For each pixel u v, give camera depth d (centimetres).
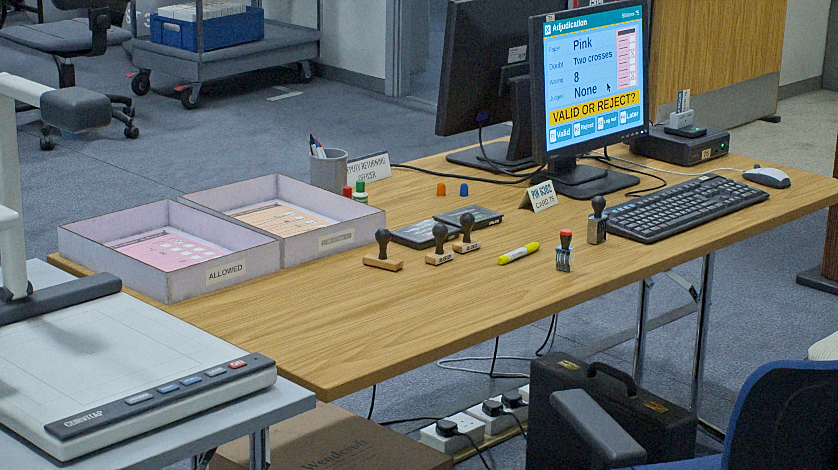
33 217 519.4
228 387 215.0
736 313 446.7
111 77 725.0
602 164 340.7
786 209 311.3
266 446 266.2
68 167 578.2
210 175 571.7
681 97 343.8
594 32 314.8
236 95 695.2
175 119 651.1
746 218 304.9
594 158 344.9
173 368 219.0
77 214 523.5
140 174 571.2
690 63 614.0
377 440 306.5
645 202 305.0
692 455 310.5
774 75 669.8
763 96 666.8
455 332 244.5
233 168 581.3
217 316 249.0
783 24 664.9
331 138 626.3
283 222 295.2
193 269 255.3
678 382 398.5
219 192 299.0
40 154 594.6
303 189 303.0
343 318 249.3
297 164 588.4
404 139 627.1
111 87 705.3
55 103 207.6
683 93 344.0
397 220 299.2
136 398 206.4
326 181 306.8
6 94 220.7
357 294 259.9
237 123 646.7
